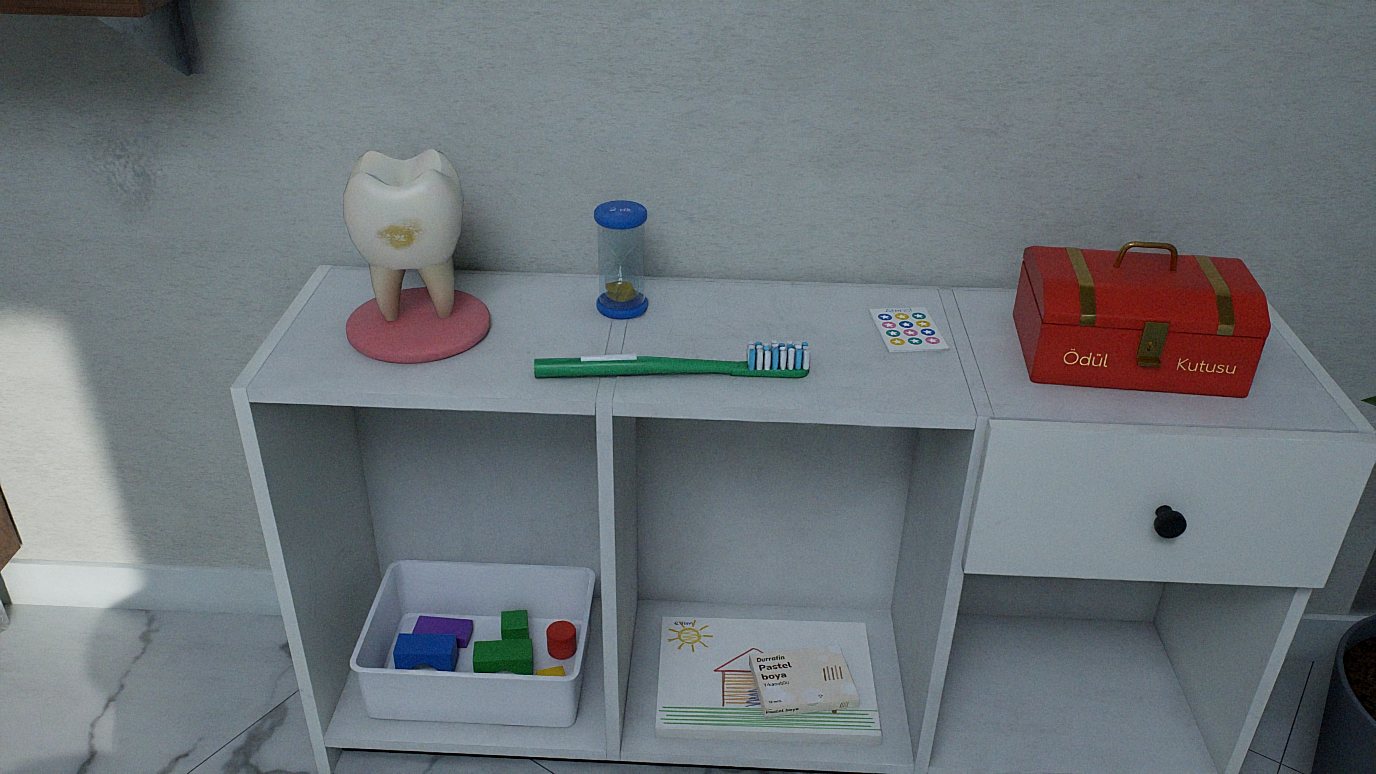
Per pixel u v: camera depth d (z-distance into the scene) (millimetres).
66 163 1428
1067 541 1245
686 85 1339
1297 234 1400
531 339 1312
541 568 1639
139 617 1794
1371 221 1387
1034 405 1208
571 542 1681
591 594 1594
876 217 1415
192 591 1784
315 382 1226
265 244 1474
